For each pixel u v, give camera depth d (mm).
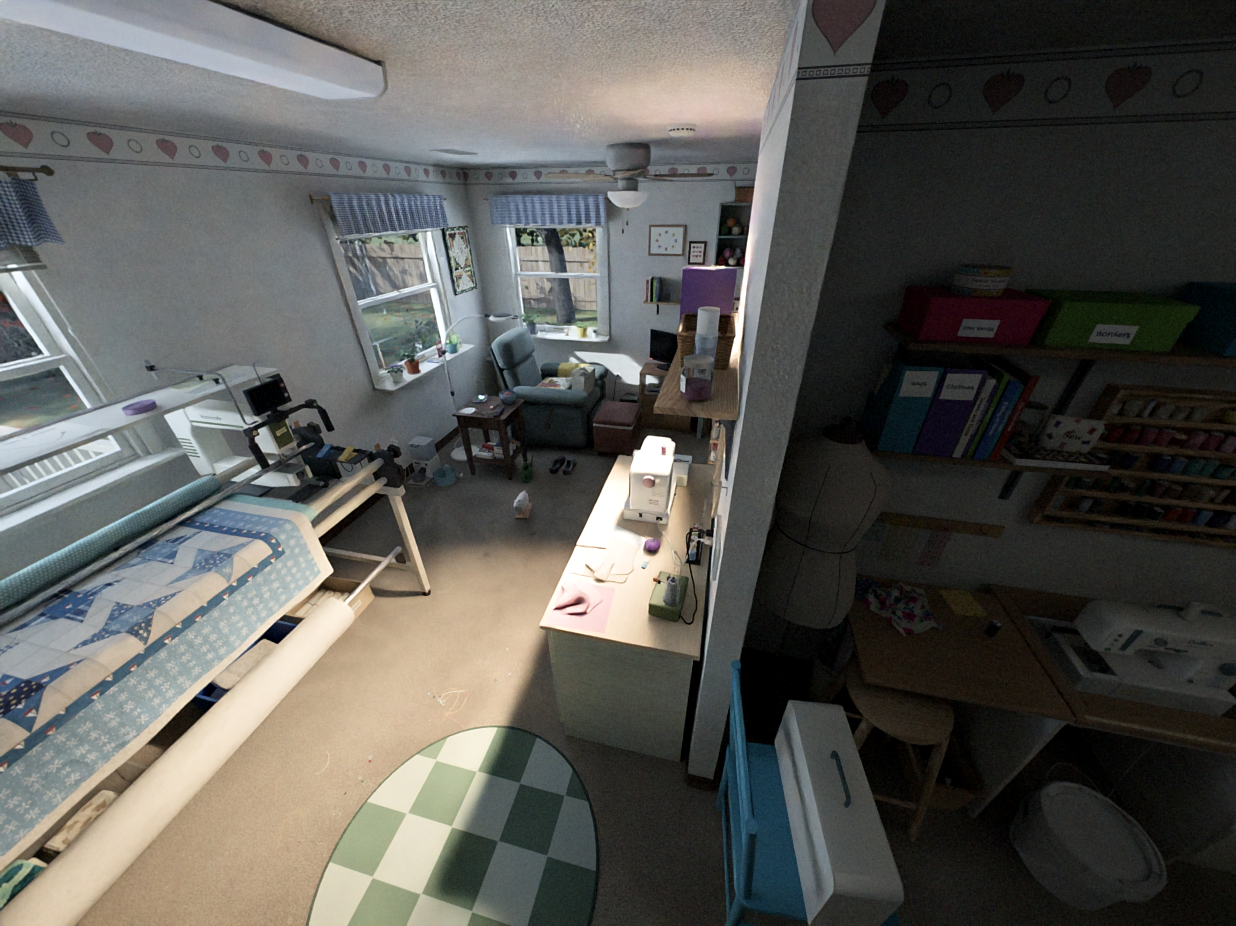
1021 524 1587
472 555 2977
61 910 1224
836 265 1308
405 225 3352
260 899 1508
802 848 1193
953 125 1098
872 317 1357
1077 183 1102
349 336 3088
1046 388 1348
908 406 1263
